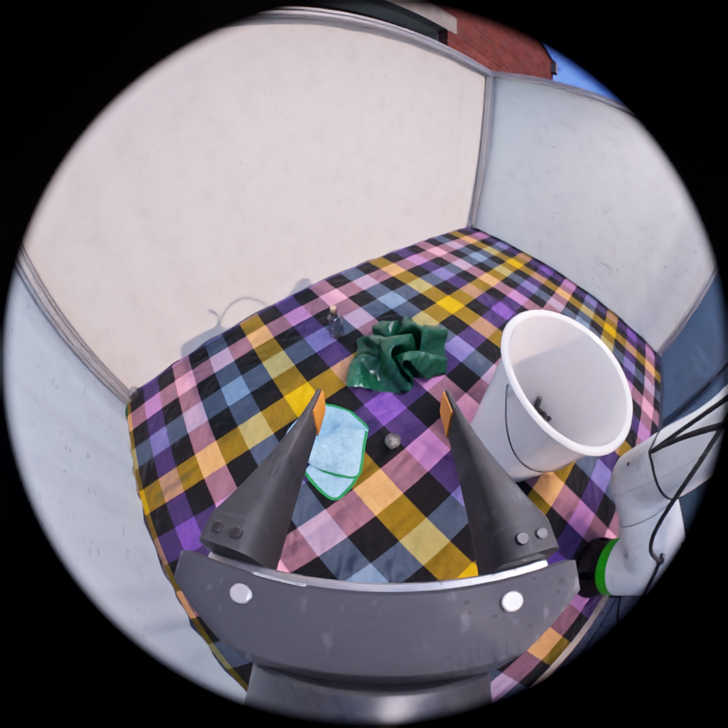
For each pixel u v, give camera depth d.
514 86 0.510
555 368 0.443
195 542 0.359
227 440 0.520
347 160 0.630
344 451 0.482
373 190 0.768
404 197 0.869
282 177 0.557
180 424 0.540
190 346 0.688
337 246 0.848
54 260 0.224
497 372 0.378
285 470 0.089
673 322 0.514
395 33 0.290
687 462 0.106
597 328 0.734
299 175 0.582
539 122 0.575
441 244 1.089
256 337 0.727
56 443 0.200
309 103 0.424
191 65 0.167
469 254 1.033
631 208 0.489
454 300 0.812
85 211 0.238
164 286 0.525
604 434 0.281
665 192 0.294
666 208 0.331
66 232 0.221
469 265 0.967
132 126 0.195
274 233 0.663
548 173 0.729
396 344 0.563
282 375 0.636
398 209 0.899
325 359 0.665
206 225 0.512
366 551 0.378
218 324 0.721
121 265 0.393
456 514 0.413
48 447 0.173
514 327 0.361
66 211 0.193
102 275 0.364
